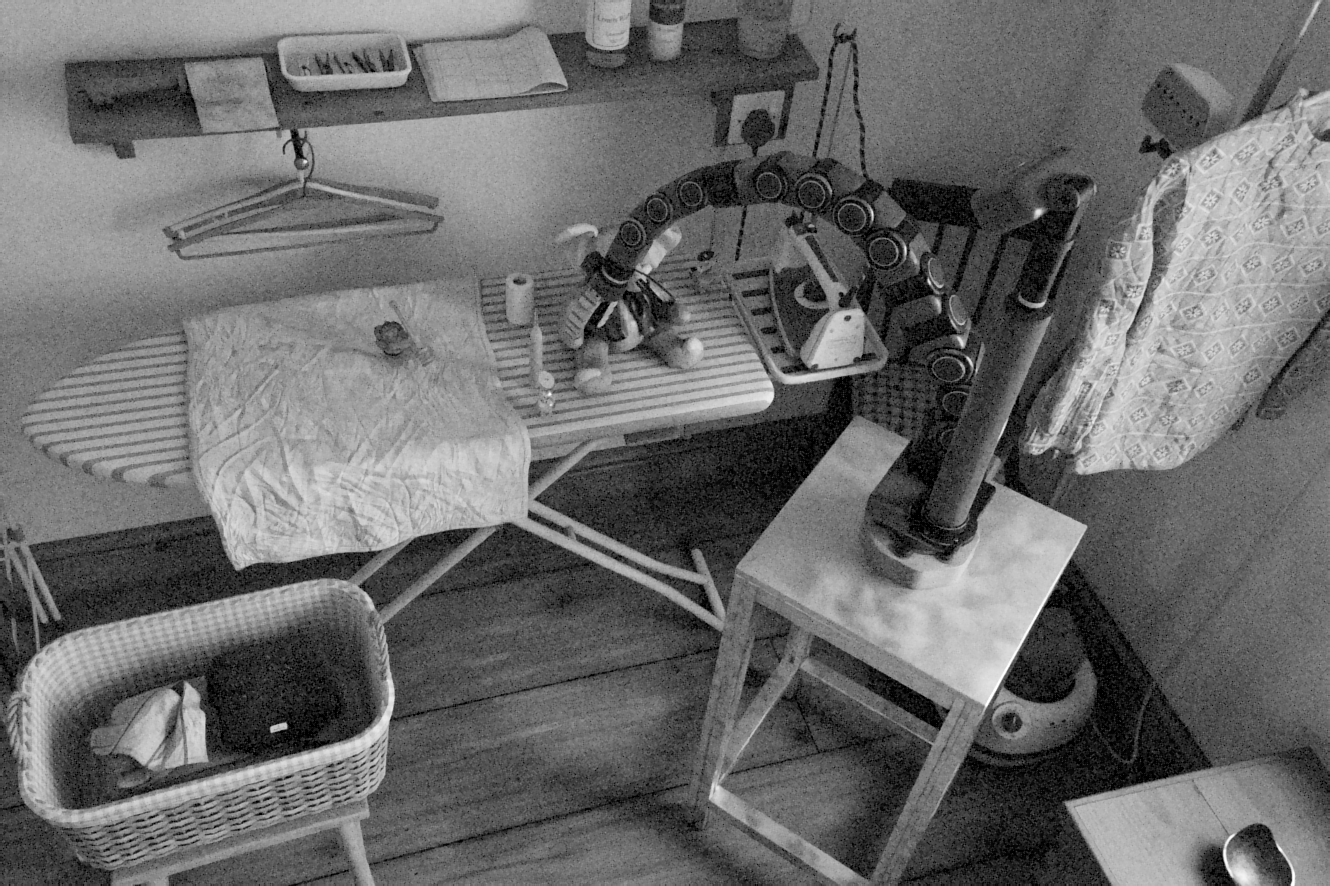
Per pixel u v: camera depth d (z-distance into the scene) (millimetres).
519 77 1946
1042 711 2420
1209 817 1981
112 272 2153
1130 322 1754
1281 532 2151
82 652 1891
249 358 1966
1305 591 2126
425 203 2147
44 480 2446
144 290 2195
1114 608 2626
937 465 1697
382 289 2092
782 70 2035
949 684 1733
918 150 2465
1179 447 2007
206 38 1909
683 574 2708
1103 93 2397
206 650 1973
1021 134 2515
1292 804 2009
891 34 2251
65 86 1907
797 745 2570
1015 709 2414
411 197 2130
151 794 1721
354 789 1912
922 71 2329
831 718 2618
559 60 2004
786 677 2509
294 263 2237
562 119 2177
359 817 1946
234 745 1834
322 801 1916
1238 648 2300
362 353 1993
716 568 2852
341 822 1938
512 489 1947
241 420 1880
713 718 2137
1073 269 2563
